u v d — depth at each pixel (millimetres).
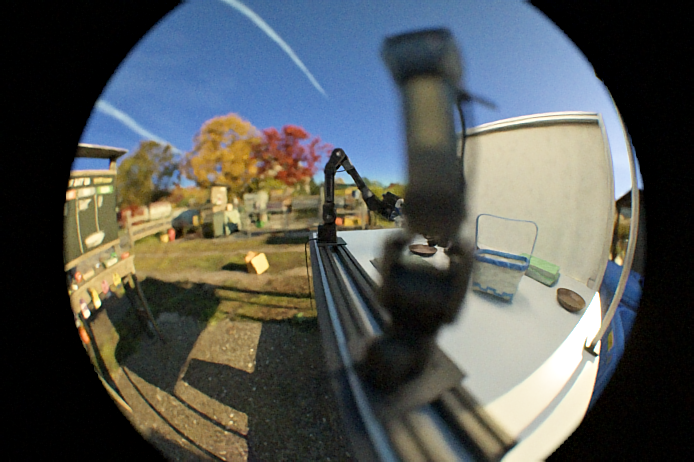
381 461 66
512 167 650
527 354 154
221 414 378
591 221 211
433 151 99
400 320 151
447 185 102
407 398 129
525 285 388
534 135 440
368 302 384
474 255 102
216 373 662
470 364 191
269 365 894
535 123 397
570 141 232
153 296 1106
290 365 935
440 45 63
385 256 142
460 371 151
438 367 167
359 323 281
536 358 132
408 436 85
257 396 617
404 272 146
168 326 834
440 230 113
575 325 123
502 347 200
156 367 362
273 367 885
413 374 150
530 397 70
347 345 222
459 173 99
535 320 226
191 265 2295
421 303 129
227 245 3712
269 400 616
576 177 262
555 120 264
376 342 144
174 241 3846
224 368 735
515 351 176
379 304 154
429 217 111
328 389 778
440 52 65
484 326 272
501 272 335
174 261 2312
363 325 275
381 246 144
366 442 96
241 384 664
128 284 461
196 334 931
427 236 120
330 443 404
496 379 140
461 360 205
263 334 1195
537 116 353
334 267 526
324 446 380
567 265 354
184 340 797
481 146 833
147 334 535
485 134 772
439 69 69
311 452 330
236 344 1003
